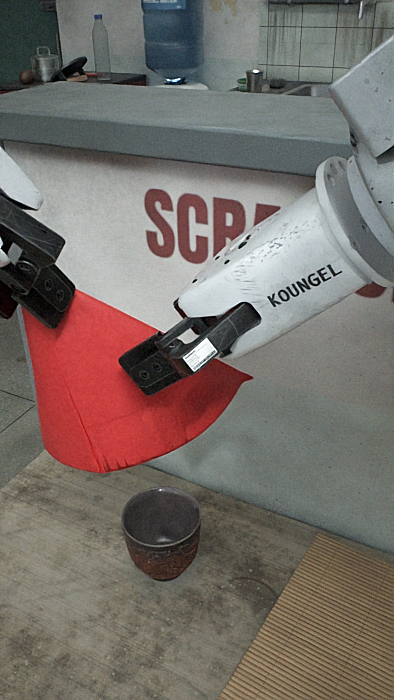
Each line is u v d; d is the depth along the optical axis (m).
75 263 0.639
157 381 0.377
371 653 0.519
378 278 0.304
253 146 0.466
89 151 0.564
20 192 0.297
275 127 0.469
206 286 0.326
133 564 0.609
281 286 0.307
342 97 0.252
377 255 0.309
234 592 0.579
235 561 0.609
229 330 0.321
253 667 0.511
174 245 0.567
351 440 0.577
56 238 0.304
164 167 0.534
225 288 0.320
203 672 0.513
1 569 0.607
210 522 0.653
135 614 0.561
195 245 0.557
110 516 0.663
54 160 0.588
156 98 0.590
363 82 0.246
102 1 2.962
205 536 0.637
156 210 0.558
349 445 0.581
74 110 0.547
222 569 0.601
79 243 0.623
